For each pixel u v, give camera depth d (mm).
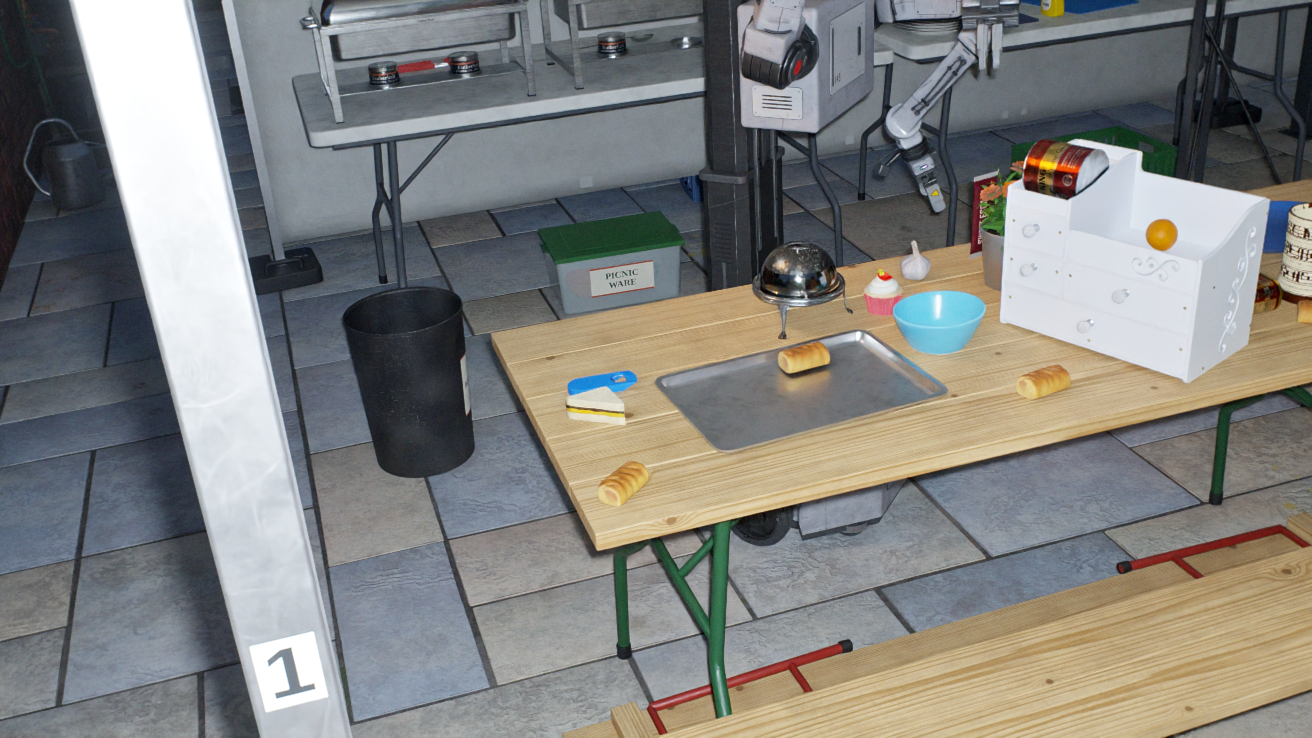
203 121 520
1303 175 4990
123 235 5214
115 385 3968
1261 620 1928
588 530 1762
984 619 2656
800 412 1981
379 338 3160
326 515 3223
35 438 3687
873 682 1857
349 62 4490
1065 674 1848
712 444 1876
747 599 2811
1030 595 2762
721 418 1979
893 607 2761
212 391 567
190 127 519
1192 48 3374
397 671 2667
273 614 621
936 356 2128
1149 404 1939
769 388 2058
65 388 3971
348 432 3604
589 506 1781
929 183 2928
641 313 2353
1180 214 2100
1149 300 1983
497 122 3795
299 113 4503
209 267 544
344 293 4517
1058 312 2119
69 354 4196
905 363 2073
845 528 2950
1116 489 3108
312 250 4740
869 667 2545
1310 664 1835
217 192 533
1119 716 1765
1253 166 5118
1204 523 2960
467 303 4370
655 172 5010
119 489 3400
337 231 4709
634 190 5323
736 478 1823
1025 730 1752
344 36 3594
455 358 3273
